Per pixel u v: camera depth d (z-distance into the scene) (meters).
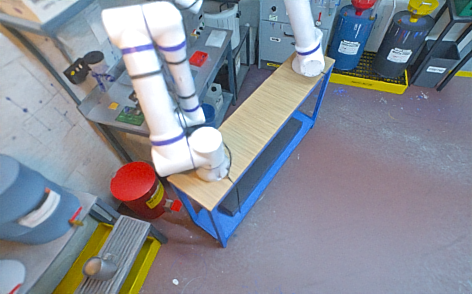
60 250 1.326
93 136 1.781
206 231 1.995
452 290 1.890
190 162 1.241
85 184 1.808
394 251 2.023
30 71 1.310
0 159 1.122
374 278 1.915
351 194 2.298
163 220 2.172
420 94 3.013
